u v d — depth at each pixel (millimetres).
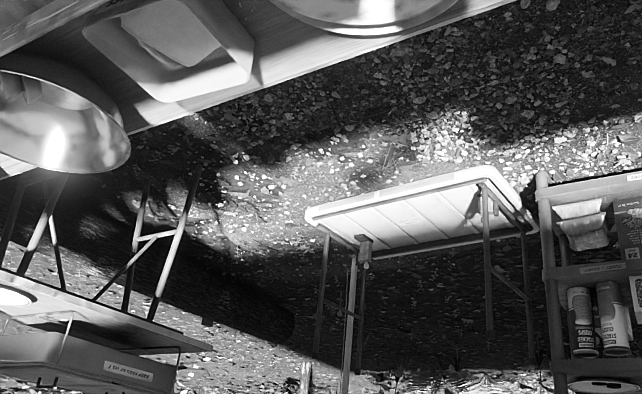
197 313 3429
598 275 1881
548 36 1545
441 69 1705
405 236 2749
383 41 584
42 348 1690
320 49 604
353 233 2801
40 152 754
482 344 4559
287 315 3963
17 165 913
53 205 1810
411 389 5432
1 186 2389
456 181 2193
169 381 2037
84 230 2705
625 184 1955
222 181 2474
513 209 2416
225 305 3483
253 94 1905
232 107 1988
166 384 2022
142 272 2999
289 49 608
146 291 3107
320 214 2575
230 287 3542
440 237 2746
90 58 654
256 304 3706
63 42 633
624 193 2009
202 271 3377
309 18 558
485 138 1991
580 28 1507
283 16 566
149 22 571
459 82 1744
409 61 1679
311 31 581
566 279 1941
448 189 2245
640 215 1985
